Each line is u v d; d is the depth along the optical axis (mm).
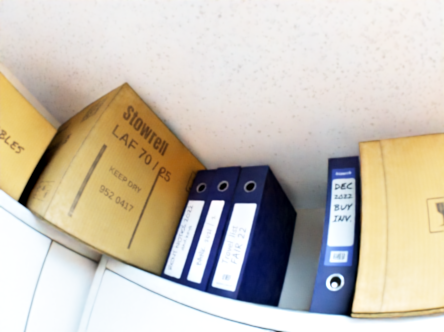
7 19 369
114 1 342
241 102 507
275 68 410
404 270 198
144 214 509
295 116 495
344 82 383
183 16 358
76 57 490
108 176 438
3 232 320
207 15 349
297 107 473
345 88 393
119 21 384
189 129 638
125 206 466
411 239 213
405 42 264
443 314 140
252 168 577
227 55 414
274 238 569
